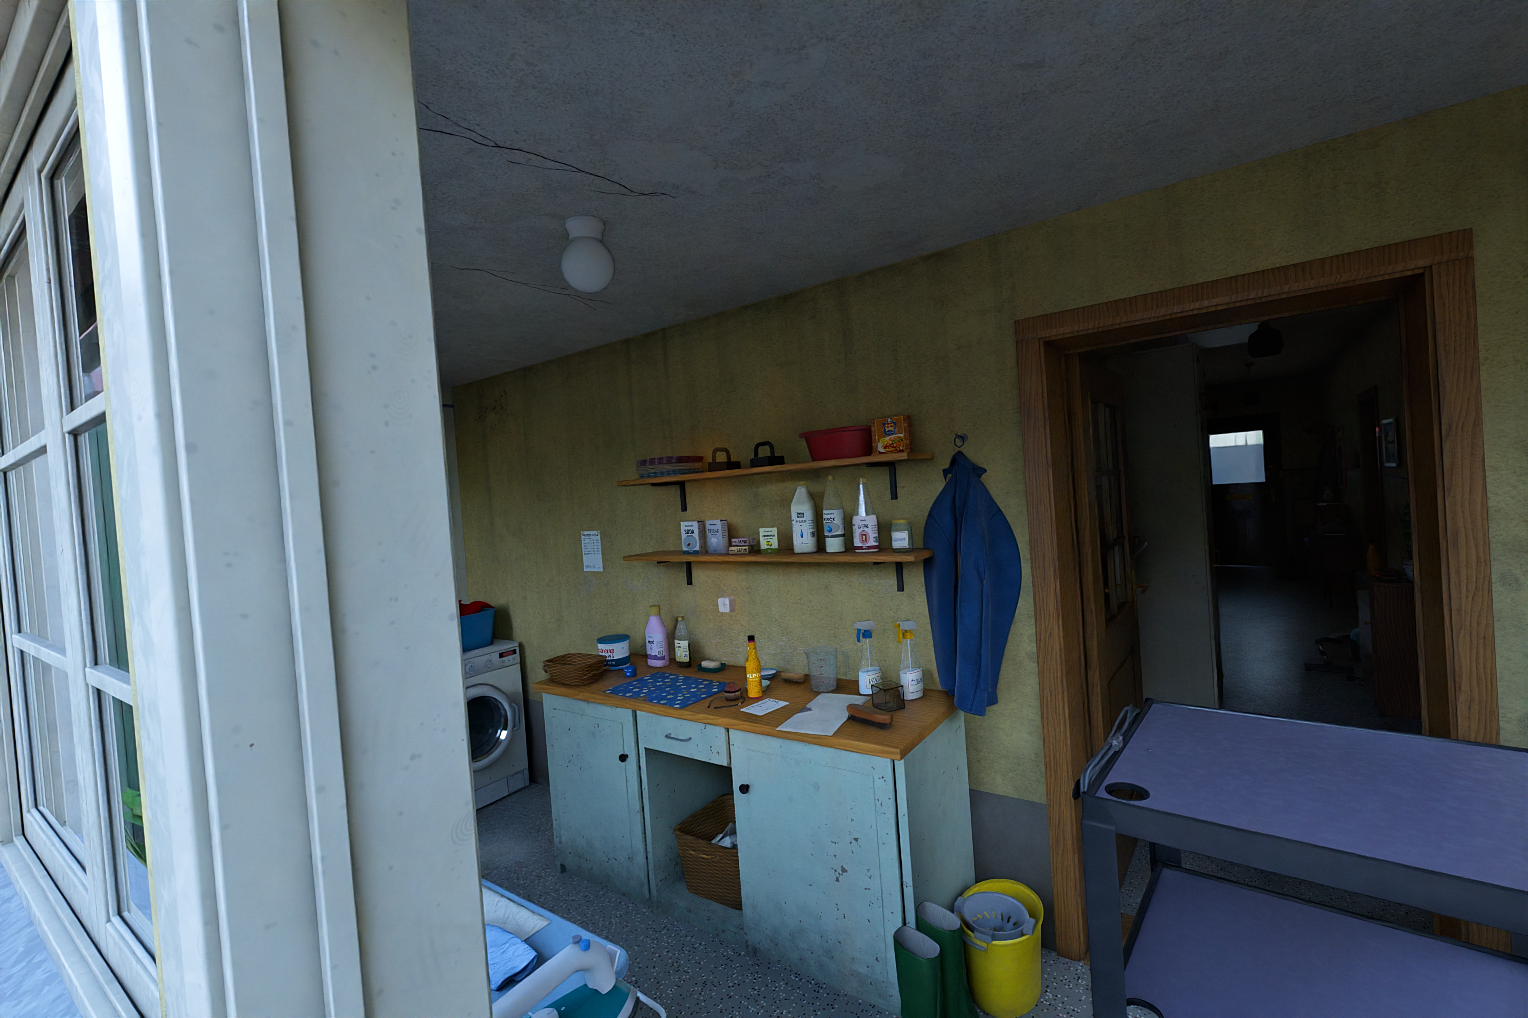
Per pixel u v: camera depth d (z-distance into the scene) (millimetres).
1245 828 985
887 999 1961
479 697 3559
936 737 2114
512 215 1784
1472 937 1620
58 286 961
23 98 874
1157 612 3822
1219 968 1216
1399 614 3849
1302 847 926
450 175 1549
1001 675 2260
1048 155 1669
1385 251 1637
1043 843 2211
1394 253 1628
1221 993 1159
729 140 1486
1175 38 1243
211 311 390
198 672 382
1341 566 6578
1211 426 9702
